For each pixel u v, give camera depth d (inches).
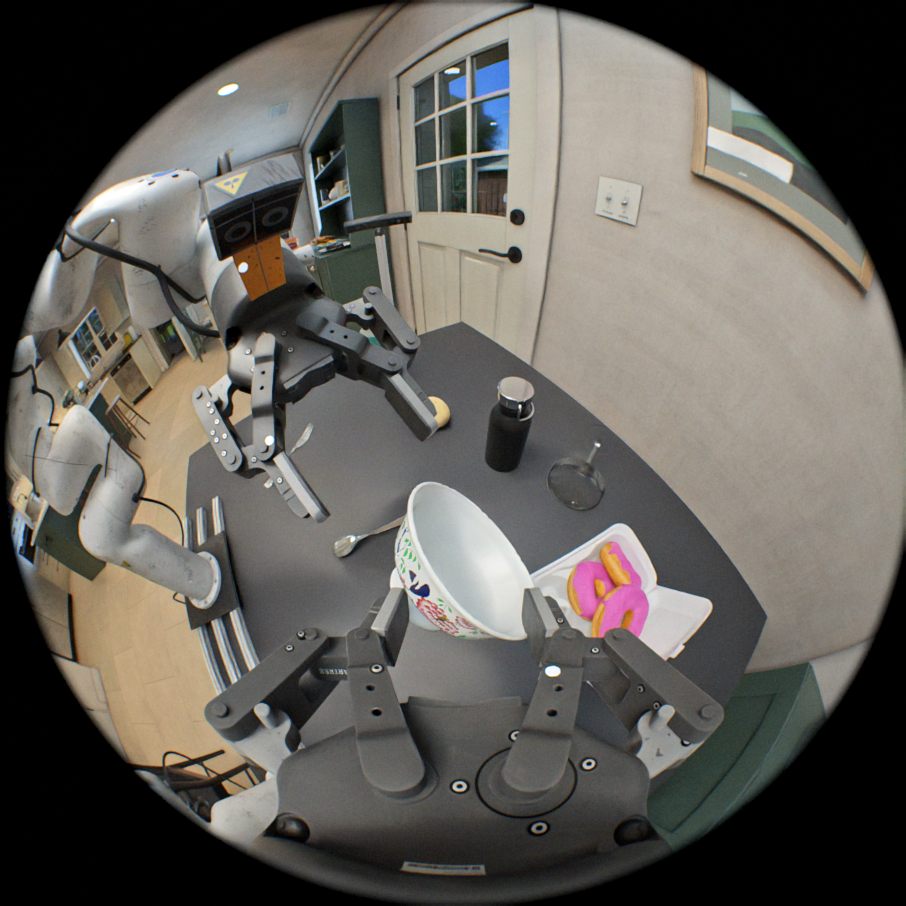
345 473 21.03
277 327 4.86
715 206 6.99
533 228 23.13
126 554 5.74
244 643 11.31
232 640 11.72
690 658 10.51
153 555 7.95
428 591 3.89
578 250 21.27
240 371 4.36
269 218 2.52
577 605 12.32
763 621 9.65
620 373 25.74
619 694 2.18
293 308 5.08
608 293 21.67
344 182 41.40
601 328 24.88
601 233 17.84
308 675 2.63
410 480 20.66
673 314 16.87
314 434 23.63
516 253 28.07
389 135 26.33
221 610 12.21
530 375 28.37
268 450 4.28
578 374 31.28
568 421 24.28
